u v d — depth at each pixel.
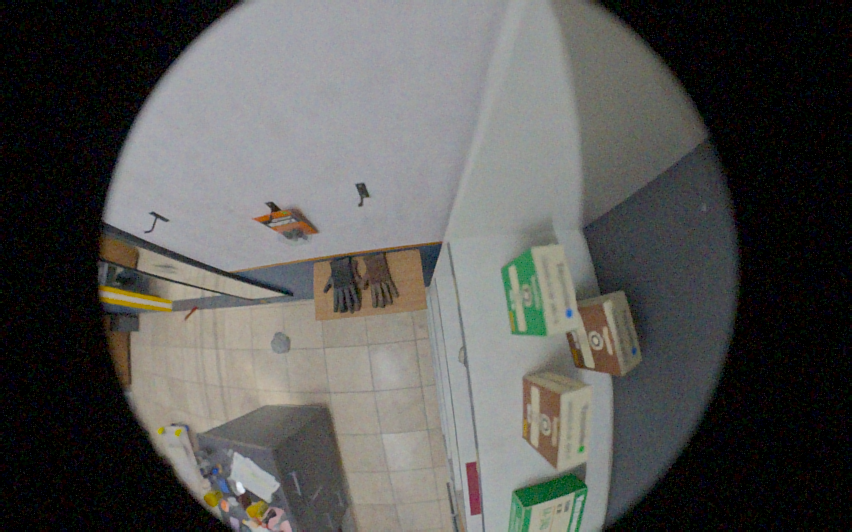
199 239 0.536
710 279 0.163
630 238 0.316
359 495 1.436
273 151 0.327
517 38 0.090
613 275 0.371
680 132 0.136
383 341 1.833
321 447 1.290
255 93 0.211
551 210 0.346
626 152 0.189
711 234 0.156
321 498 1.014
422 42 0.198
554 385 0.288
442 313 0.748
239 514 0.637
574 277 0.423
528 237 0.445
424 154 0.416
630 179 0.247
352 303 0.873
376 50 0.201
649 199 0.258
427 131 0.357
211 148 0.267
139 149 0.187
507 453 0.333
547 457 0.247
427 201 0.599
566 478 0.298
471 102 0.299
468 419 0.655
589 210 0.354
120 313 1.588
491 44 0.200
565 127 0.165
